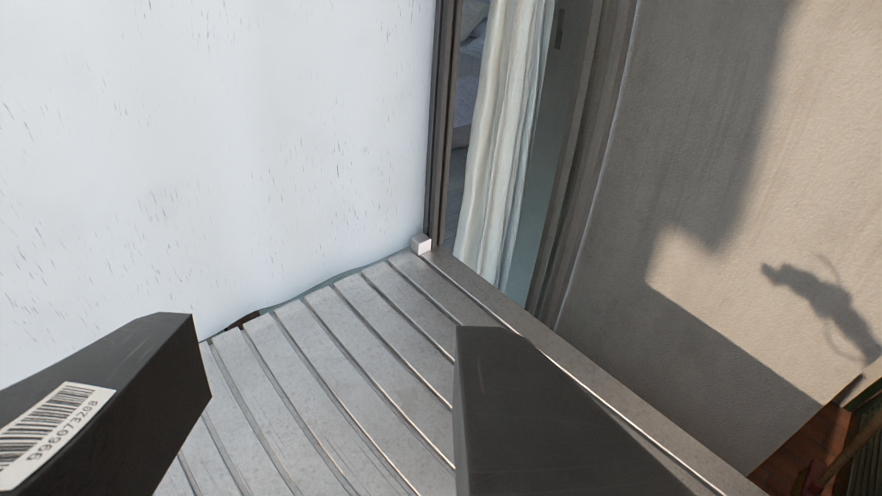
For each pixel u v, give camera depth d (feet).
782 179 2.723
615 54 3.346
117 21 1.208
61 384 0.220
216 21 1.478
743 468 3.641
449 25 2.077
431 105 2.377
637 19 3.182
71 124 1.269
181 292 1.937
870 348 2.512
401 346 2.246
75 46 1.157
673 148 3.389
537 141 4.219
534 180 4.427
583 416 0.234
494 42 3.945
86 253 1.529
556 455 0.206
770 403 3.266
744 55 2.626
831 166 2.402
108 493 0.199
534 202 4.531
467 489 0.193
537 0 3.817
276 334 2.237
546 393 0.255
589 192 4.107
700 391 3.876
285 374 2.044
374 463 1.726
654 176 3.623
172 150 1.620
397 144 2.419
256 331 2.238
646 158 3.624
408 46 2.137
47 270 1.420
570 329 5.069
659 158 3.525
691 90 3.075
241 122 1.776
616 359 4.652
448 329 2.359
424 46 2.201
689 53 2.963
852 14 2.058
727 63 2.755
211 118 1.687
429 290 2.587
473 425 0.228
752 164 2.884
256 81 1.720
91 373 0.235
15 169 1.204
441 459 1.804
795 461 4.175
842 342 2.649
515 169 4.954
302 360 2.128
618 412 1.977
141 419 0.241
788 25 2.310
